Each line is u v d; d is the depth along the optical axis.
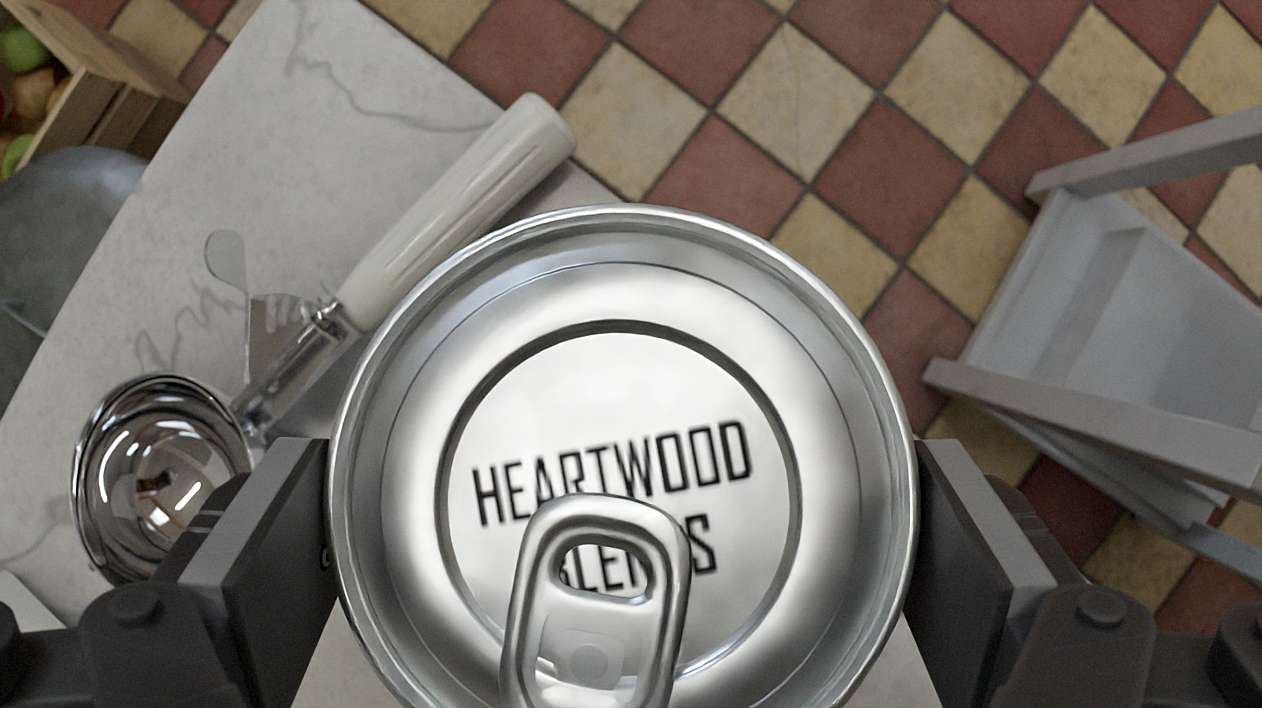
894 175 1.149
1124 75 1.129
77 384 0.318
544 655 0.114
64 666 0.078
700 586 0.114
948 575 0.102
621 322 0.118
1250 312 0.894
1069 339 0.950
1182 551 1.157
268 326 0.314
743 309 0.117
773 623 0.111
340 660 0.319
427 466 0.117
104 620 0.078
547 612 0.113
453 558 0.116
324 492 0.116
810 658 0.111
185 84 1.176
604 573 0.115
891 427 0.115
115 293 0.315
